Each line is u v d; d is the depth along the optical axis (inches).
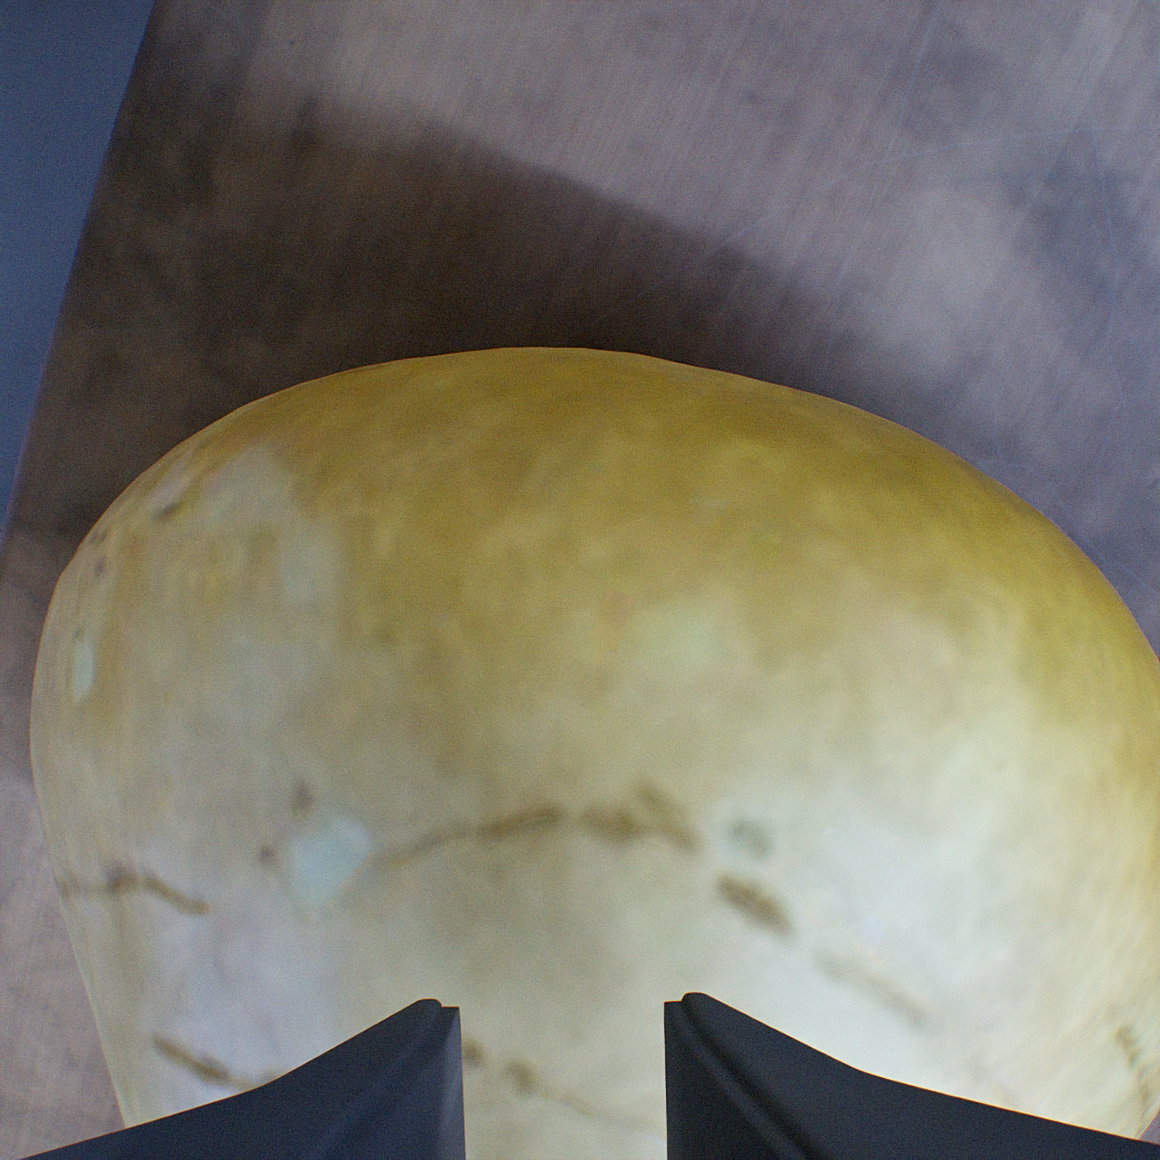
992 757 4.29
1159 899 4.76
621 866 4.23
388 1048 3.05
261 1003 4.59
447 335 7.25
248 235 7.18
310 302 7.28
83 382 7.66
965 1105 2.37
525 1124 4.35
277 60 6.78
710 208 6.79
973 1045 4.45
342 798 4.42
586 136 6.73
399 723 4.36
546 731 4.25
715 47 6.47
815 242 6.78
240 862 4.60
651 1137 4.35
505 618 4.31
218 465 4.99
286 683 4.52
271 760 4.53
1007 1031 4.47
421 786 4.33
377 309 7.24
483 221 6.98
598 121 6.69
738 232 6.82
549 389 4.78
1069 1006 4.58
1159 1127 8.67
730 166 6.69
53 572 8.19
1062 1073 4.77
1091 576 4.81
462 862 4.30
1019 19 6.19
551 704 4.25
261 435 5.00
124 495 5.46
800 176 6.66
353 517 4.56
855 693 4.20
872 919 4.26
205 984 4.71
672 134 6.67
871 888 4.24
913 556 4.38
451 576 4.38
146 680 4.85
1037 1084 4.68
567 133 6.74
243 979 4.62
